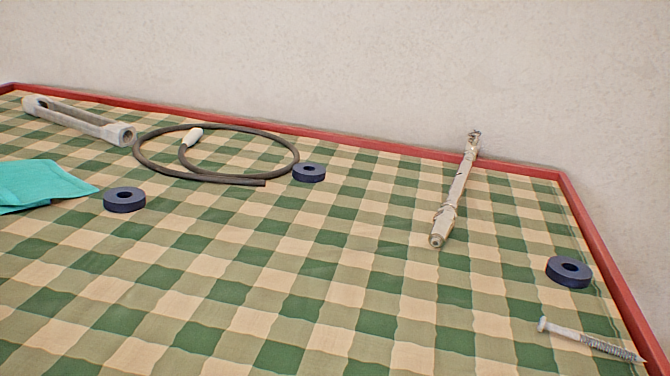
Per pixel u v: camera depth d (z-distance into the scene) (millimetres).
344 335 305
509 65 568
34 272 327
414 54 584
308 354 288
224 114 656
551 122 582
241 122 625
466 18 559
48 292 311
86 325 289
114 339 282
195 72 643
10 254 342
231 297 327
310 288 344
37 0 649
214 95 649
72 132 555
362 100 615
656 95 549
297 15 593
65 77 681
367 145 605
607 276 391
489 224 459
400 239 418
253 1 597
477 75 579
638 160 578
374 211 459
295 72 618
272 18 600
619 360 309
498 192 528
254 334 298
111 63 661
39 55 677
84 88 682
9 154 487
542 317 324
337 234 414
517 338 319
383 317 324
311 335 302
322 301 333
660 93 548
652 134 565
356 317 322
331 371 278
